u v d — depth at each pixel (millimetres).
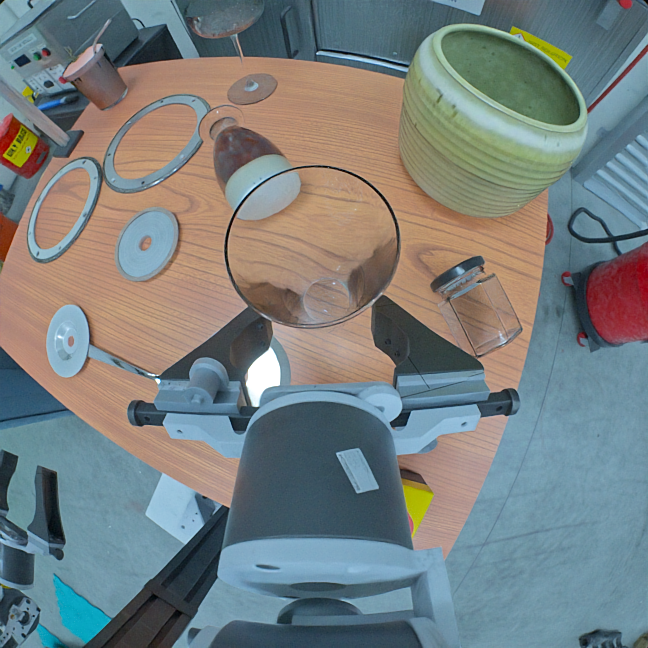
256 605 906
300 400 96
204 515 471
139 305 332
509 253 312
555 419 936
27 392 640
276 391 105
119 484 1004
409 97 215
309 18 438
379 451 85
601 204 1029
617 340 775
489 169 204
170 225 333
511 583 846
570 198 1042
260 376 298
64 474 1022
